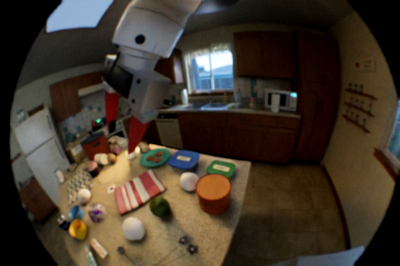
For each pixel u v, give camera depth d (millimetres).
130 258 160
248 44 1276
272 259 517
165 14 70
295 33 814
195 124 1929
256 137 1615
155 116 157
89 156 586
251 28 1320
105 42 1011
